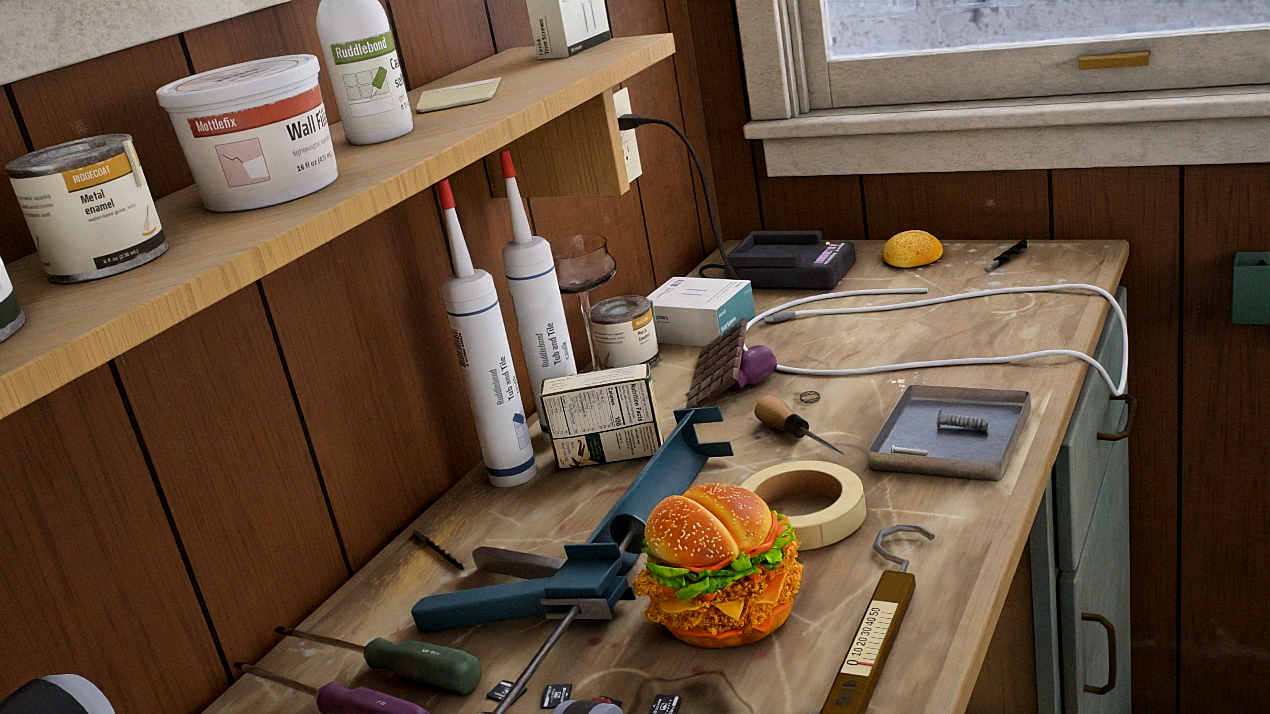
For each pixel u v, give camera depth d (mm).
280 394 1038
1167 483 1665
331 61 943
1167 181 1495
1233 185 1463
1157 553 1717
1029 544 1226
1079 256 1499
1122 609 1619
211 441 974
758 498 929
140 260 745
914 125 1578
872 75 1639
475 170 1268
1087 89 1522
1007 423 1146
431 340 1216
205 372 966
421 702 920
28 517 836
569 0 1176
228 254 736
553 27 1179
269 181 823
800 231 1623
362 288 1123
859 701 819
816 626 923
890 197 1668
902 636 895
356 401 1123
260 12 1000
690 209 1717
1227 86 1451
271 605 1040
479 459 1297
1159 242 1531
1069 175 1546
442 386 1235
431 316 1215
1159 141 1468
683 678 894
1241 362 1549
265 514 1029
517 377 1354
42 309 696
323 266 1077
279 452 1040
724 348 1351
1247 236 1481
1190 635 1749
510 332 1338
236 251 740
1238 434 1591
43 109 832
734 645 911
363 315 1126
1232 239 1490
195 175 836
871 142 1634
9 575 825
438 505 1198
